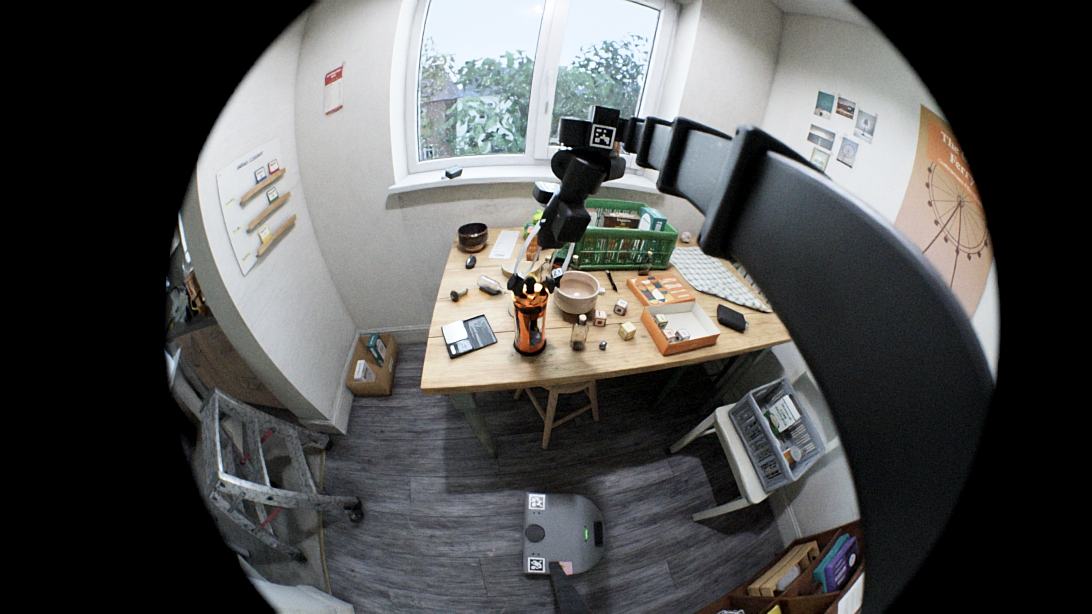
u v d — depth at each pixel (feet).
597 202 3.351
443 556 2.286
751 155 0.218
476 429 2.628
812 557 1.760
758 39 1.608
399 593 1.578
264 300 1.458
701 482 3.622
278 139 0.921
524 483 3.360
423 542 2.342
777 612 0.928
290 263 1.967
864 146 1.301
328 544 1.565
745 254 0.263
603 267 3.009
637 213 3.628
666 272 3.290
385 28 0.882
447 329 2.054
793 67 1.667
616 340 2.317
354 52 0.917
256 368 1.508
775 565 2.024
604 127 0.877
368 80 1.383
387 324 4.252
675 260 3.562
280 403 2.332
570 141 0.934
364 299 3.694
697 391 4.973
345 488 2.420
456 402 2.117
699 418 4.527
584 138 0.937
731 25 1.516
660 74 2.620
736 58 2.003
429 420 3.727
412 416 3.692
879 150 1.085
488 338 2.110
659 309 2.560
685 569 2.539
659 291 2.818
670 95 2.798
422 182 2.677
